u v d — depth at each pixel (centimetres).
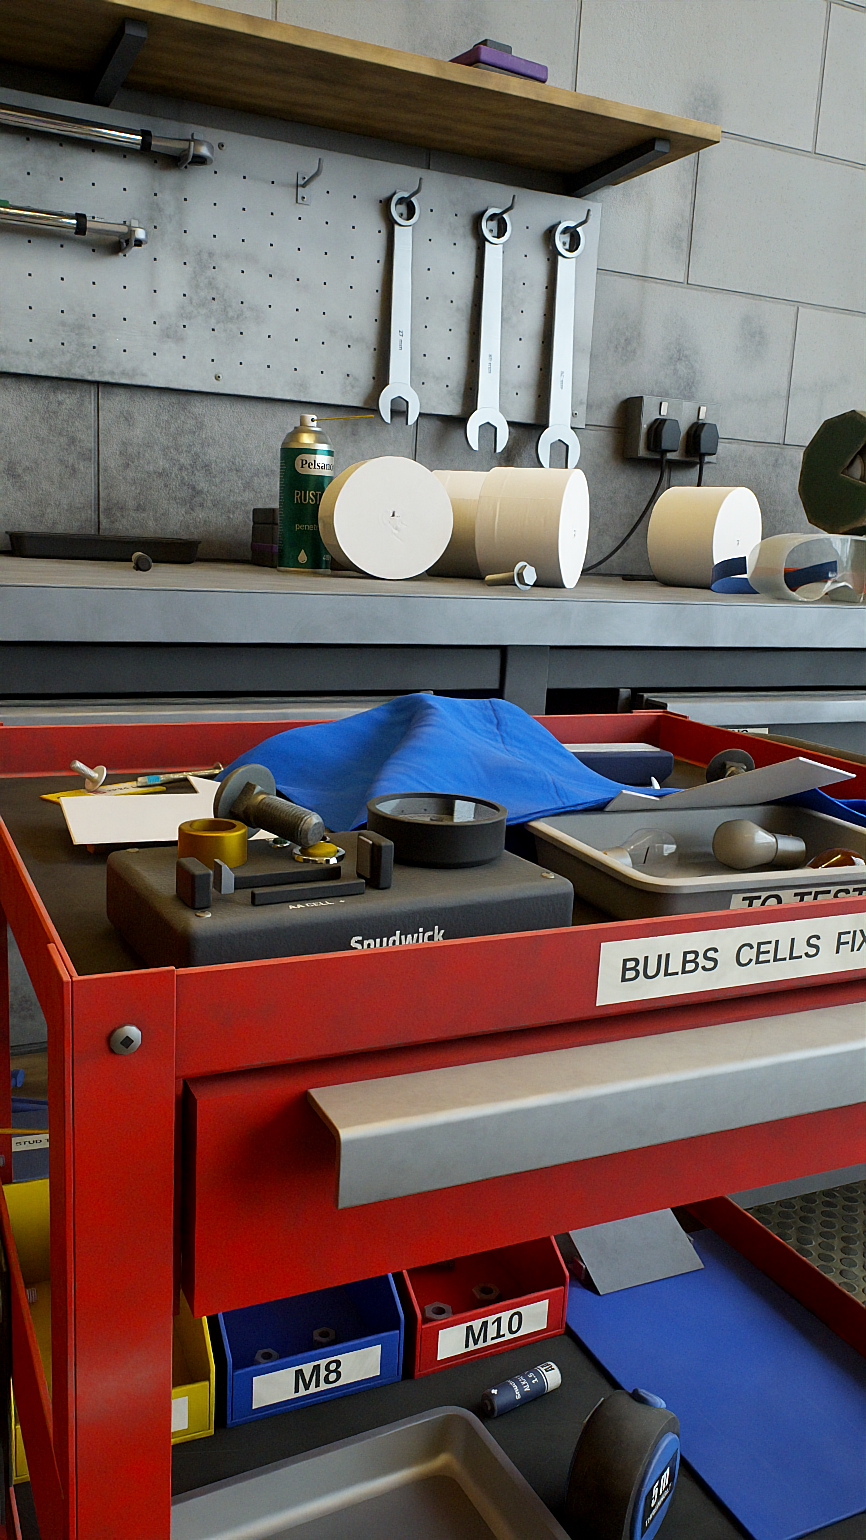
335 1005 36.1
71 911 47.6
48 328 148.5
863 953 45.1
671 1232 83.7
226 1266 35.8
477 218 168.9
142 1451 36.1
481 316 170.4
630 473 190.2
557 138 158.6
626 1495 55.9
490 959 38.1
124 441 156.9
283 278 159.3
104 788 68.5
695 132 155.0
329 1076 36.3
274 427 164.8
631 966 40.5
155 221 151.2
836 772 56.1
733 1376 71.4
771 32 184.9
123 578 107.5
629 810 57.9
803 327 198.5
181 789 70.1
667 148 157.1
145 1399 35.8
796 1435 66.9
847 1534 60.7
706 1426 67.3
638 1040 40.6
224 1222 35.5
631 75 176.5
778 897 48.4
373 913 40.2
